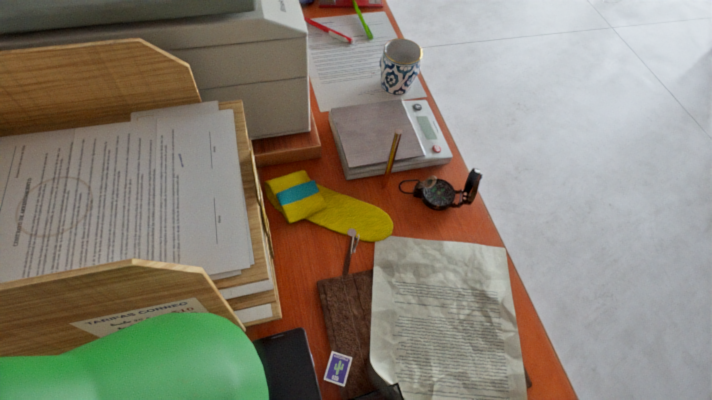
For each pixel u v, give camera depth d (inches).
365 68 31.16
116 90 17.57
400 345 20.36
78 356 7.44
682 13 91.69
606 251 57.59
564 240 58.05
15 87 16.24
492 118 69.75
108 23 16.70
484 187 61.95
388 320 20.97
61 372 6.72
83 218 15.70
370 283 21.98
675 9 92.35
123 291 12.44
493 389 19.57
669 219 61.30
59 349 15.66
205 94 20.98
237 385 8.44
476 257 23.22
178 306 14.71
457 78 74.47
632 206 62.08
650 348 50.70
